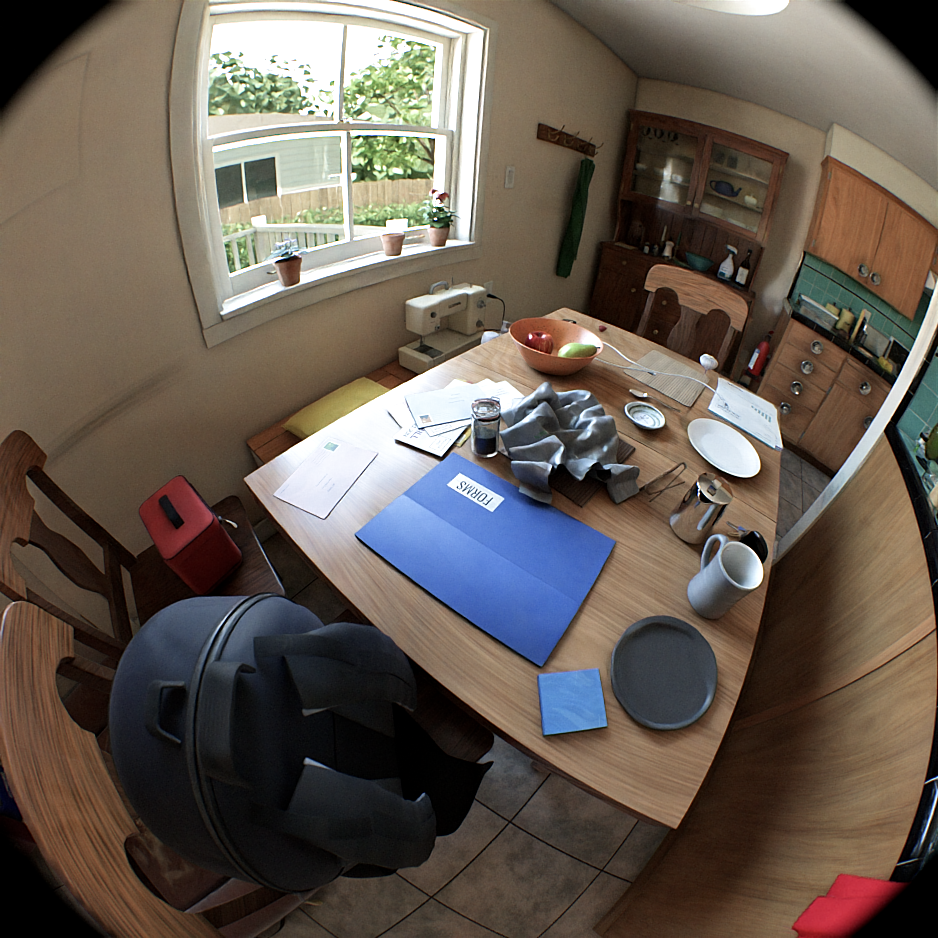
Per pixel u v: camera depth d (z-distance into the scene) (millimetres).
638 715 352
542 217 1708
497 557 514
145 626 204
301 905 421
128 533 815
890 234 861
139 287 572
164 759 125
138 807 100
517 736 346
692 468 683
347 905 459
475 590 475
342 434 690
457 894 535
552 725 348
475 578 488
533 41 843
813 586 874
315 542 515
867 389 1351
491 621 445
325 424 1026
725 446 737
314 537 521
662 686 378
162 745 131
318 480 599
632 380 916
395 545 517
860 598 581
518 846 660
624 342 1096
